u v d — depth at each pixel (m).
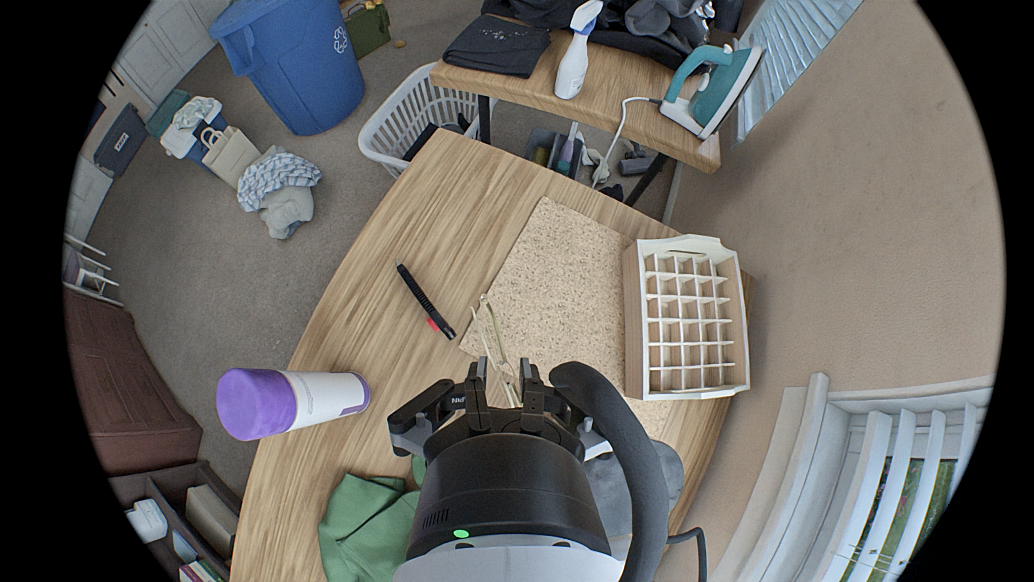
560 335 0.440
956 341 0.105
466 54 0.609
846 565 0.123
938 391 0.112
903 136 0.209
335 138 1.385
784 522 0.216
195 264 1.078
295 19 0.737
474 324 0.432
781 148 0.583
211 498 0.647
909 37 0.144
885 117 0.245
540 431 0.139
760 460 0.329
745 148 0.791
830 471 0.237
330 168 1.326
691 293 0.456
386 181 1.330
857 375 0.235
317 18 0.834
